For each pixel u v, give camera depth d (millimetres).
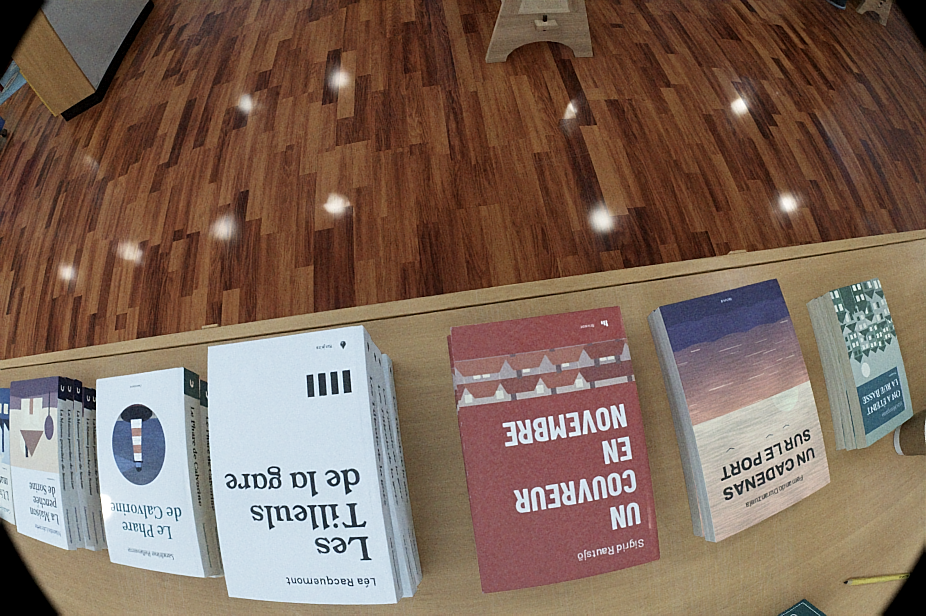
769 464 356
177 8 2170
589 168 1482
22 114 2083
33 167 1779
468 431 369
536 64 1676
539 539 335
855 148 1523
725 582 354
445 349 459
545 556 329
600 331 394
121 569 369
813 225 1382
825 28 1896
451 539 393
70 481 351
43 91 1580
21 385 372
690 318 412
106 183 1621
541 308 470
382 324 471
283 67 1763
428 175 1495
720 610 343
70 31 1433
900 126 1602
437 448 425
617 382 377
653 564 371
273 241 1438
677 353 401
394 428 408
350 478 318
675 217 1406
